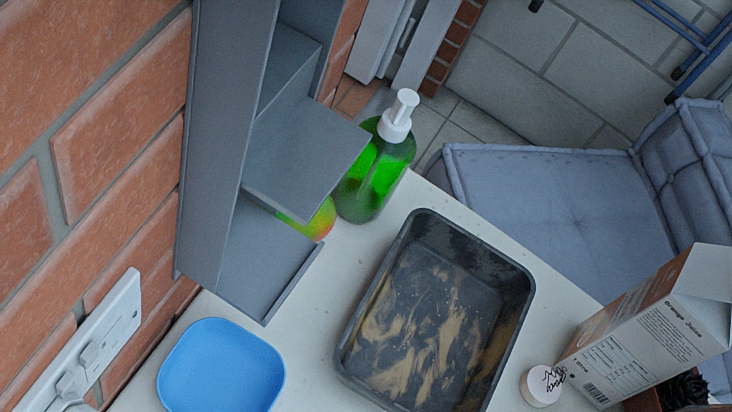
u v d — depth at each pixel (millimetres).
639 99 1412
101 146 287
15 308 318
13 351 347
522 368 625
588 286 1251
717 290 421
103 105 265
